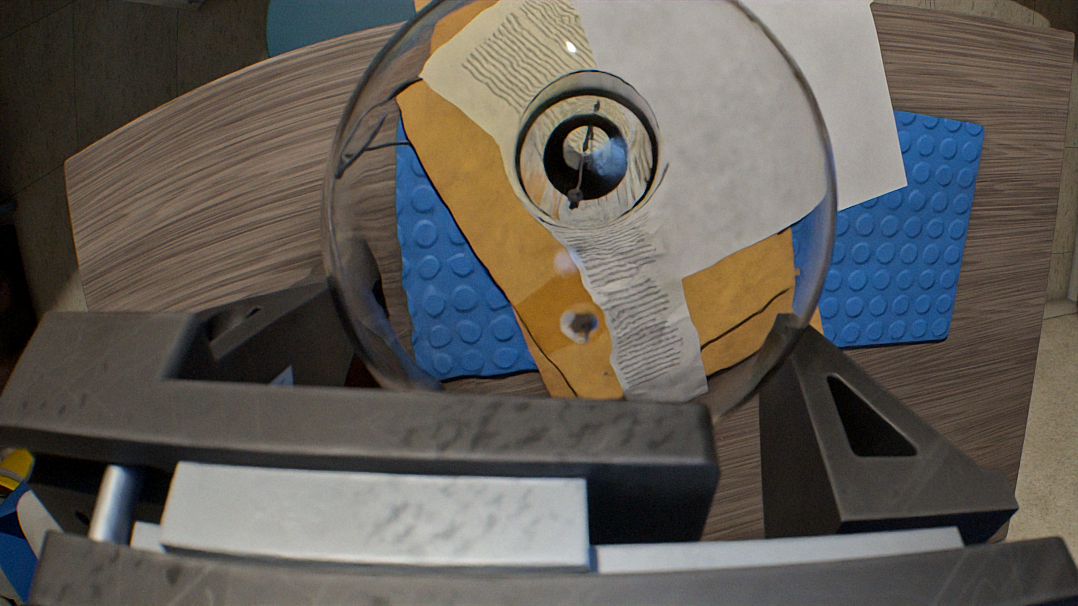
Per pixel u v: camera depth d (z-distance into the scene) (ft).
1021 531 2.930
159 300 0.735
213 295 0.843
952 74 1.668
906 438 0.334
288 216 0.913
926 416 2.209
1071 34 1.814
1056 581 0.195
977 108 1.764
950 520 0.315
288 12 1.155
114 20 0.901
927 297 1.962
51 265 1.089
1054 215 2.120
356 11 1.330
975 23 1.627
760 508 1.988
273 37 1.158
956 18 1.590
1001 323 2.209
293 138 0.853
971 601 0.176
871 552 0.206
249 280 0.898
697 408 0.183
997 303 2.156
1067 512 3.068
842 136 1.569
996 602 0.180
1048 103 1.891
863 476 0.302
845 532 0.289
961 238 1.930
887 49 1.534
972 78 1.707
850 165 1.620
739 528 1.977
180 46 1.395
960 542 0.225
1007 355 2.298
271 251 0.913
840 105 1.526
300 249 0.958
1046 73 1.833
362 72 0.894
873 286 1.836
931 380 2.147
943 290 1.984
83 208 0.474
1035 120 1.895
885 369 2.018
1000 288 2.133
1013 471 2.632
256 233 0.873
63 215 1.082
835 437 0.313
